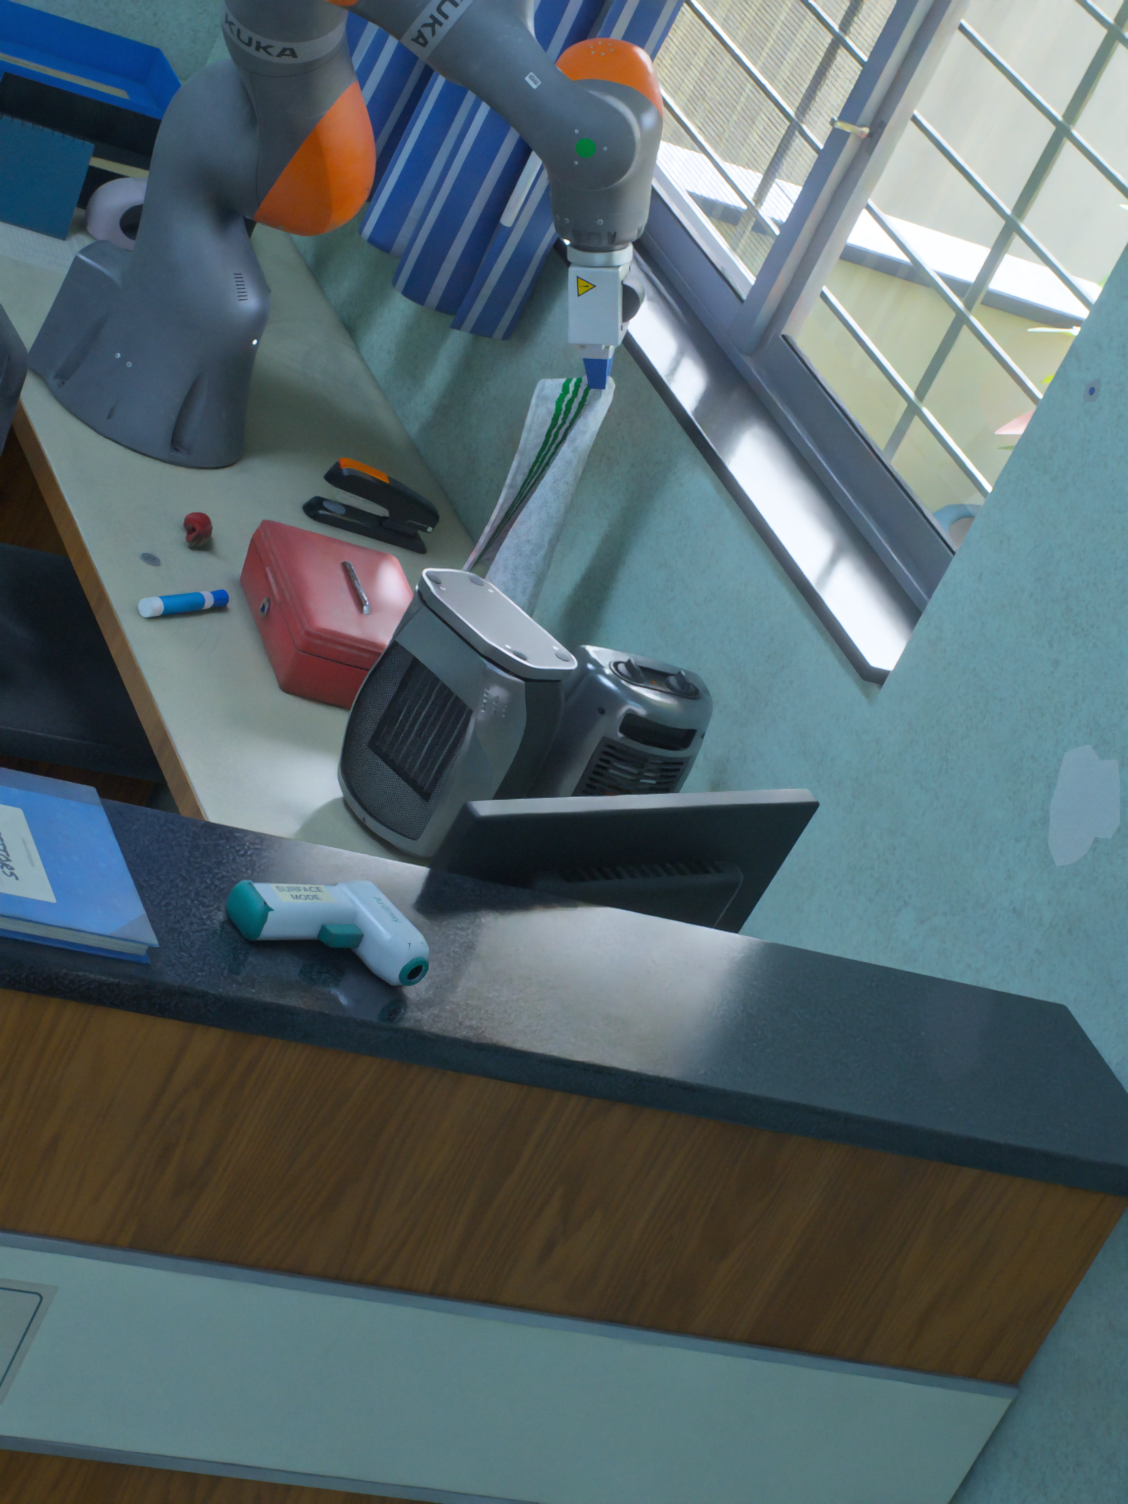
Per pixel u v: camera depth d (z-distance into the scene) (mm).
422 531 4498
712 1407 3254
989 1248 3261
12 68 5176
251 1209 2977
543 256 4529
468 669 3727
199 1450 3094
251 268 4416
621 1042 2992
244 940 2873
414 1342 3104
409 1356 3110
